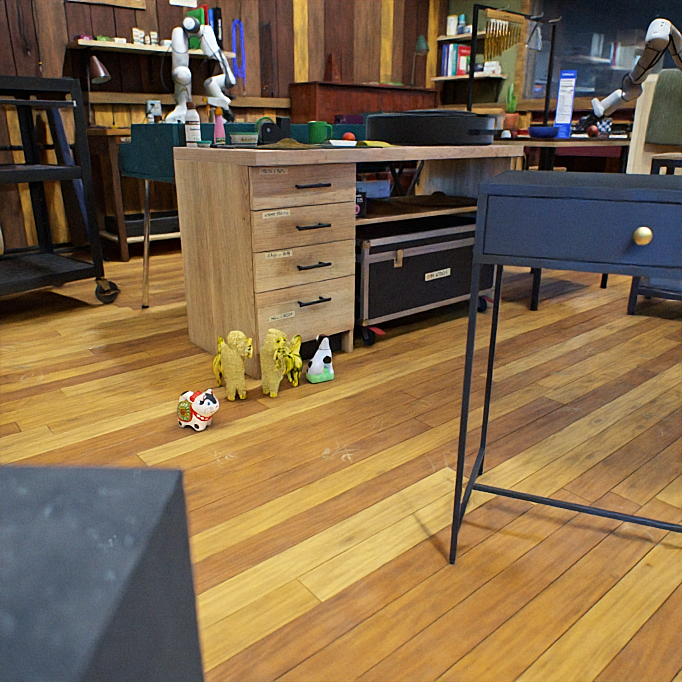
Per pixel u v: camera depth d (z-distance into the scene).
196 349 2.389
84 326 2.665
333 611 1.088
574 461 1.586
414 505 1.399
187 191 2.207
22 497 0.390
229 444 1.668
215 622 1.063
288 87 5.110
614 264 0.917
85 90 4.094
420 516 1.359
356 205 2.255
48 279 2.738
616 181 0.998
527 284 3.416
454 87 6.204
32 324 2.690
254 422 1.794
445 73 5.976
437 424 1.785
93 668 0.277
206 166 2.055
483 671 0.966
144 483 0.407
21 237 4.079
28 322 2.718
